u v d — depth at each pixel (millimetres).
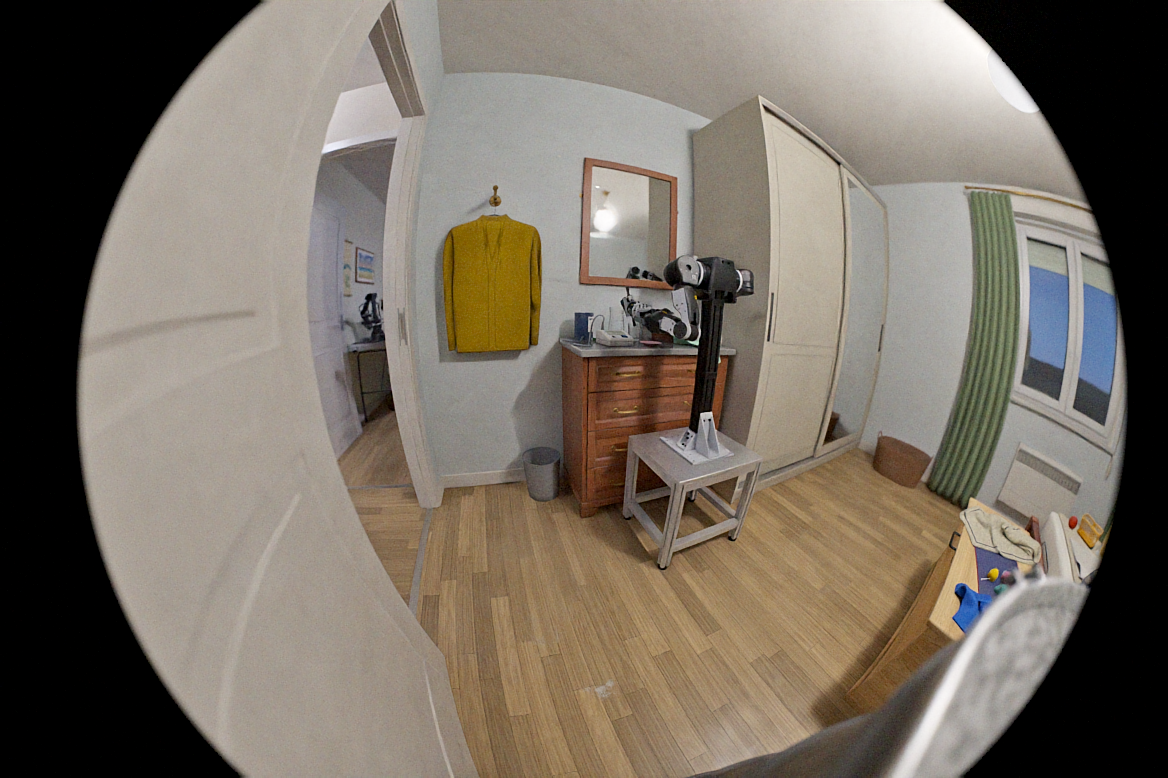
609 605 945
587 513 1446
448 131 1004
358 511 1242
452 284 1246
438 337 1359
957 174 615
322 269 1417
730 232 1340
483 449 1618
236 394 150
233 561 96
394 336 1103
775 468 1682
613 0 450
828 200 1229
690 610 907
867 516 1258
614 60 899
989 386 842
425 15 303
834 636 646
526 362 1558
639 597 982
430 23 374
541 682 624
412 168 890
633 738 447
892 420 1793
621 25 619
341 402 1824
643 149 1367
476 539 1232
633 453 1313
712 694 564
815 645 640
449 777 189
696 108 1292
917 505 1216
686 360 1378
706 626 828
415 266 1202
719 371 1468
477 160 1125
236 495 128
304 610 173
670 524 1029
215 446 110
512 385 1569
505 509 1473
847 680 451
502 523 1364
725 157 1215
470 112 997
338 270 1644
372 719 158
